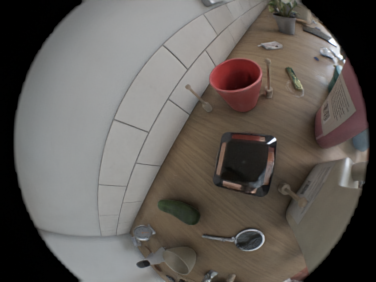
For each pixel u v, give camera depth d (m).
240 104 0.181
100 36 0.060
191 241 0.200
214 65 0.274
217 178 0.189
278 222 0.109
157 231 0.277
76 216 0.134
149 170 0.307
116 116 0.172
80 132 0.127
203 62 0.243
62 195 0.096
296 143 0.133
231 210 0.179
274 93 0.177
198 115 0.299
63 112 0.081
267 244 0.098
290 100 0.150
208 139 0.260
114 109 0.169
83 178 0.156
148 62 0.158
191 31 0.161
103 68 0.109
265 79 0.195
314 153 0.100
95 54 0.079
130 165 0.249
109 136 0.178
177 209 0.206
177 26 0.140
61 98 0.066
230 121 0.236
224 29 0.205
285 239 0.077
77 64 0.062
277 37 0.158
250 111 0.210
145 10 0.070
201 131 0.279
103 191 0.207
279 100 0.168
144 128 0.233
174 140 0.322
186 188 0.260
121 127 0.191
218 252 0.149
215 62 0.269
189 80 0.249
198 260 0.162
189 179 0.262
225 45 0.249
